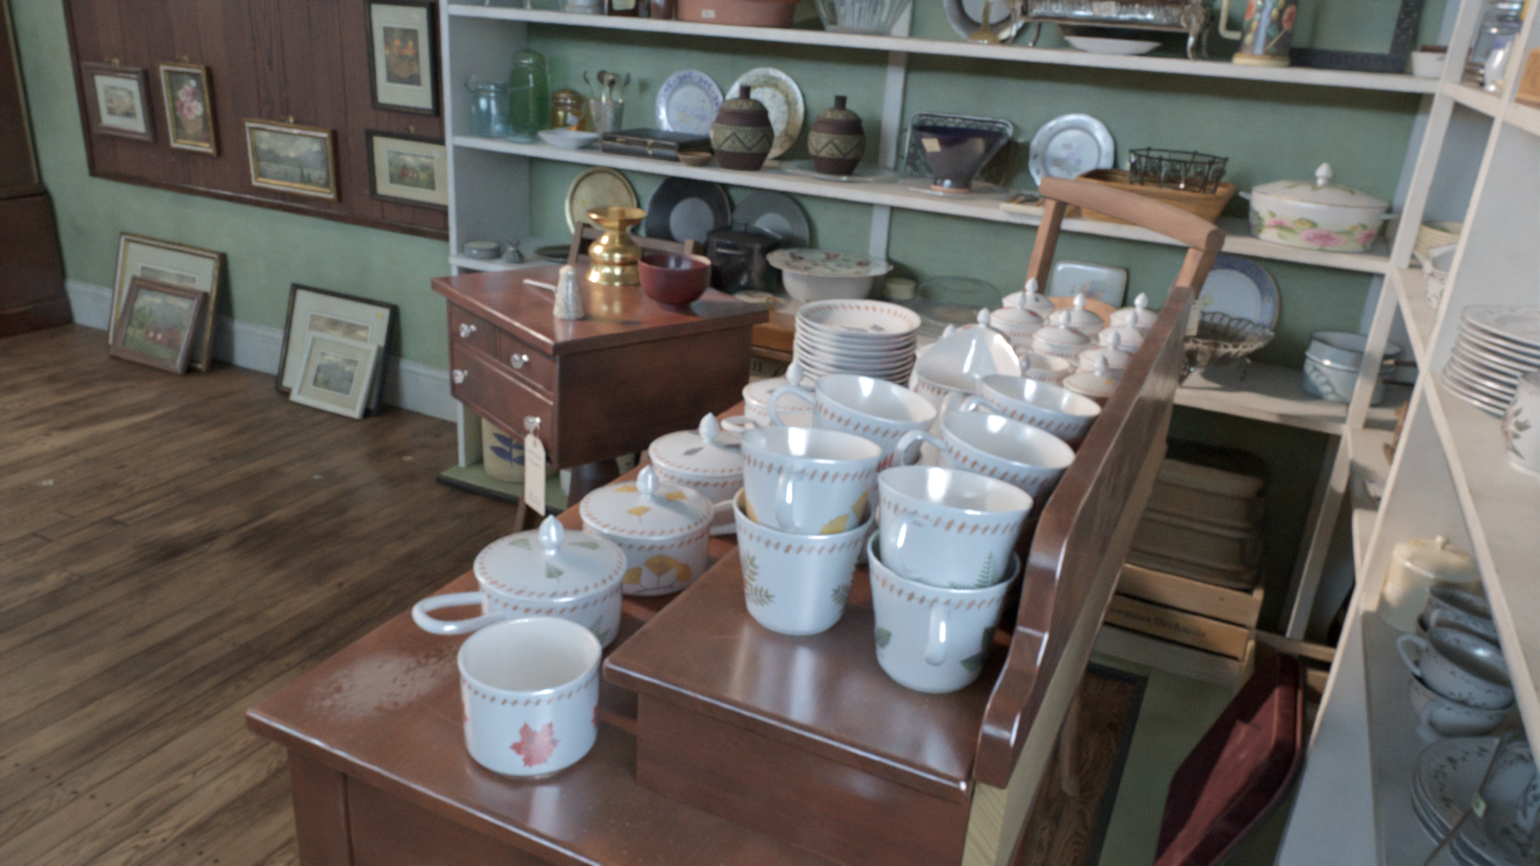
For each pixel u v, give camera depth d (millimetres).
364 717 695
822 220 2509
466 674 636
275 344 3419
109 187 3557
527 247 2750
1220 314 2182
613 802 637
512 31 2646
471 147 2602
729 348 1789
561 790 643
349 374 3189
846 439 670
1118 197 1654
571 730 648
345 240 3175
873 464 619
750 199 2546
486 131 2638
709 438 980
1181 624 2102
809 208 2514
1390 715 1064
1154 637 2238
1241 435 2251
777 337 2104
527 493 1733
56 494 2597
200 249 3416
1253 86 2051
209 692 1925
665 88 2564
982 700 597
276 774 1739
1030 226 2309
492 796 635
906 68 2316
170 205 3455
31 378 3299
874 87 2363
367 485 2749
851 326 1295
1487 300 1159
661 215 2659
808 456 677
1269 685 1594
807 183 2195
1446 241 1604
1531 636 666
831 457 674
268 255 3332
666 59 2557
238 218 3340
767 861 600
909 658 590
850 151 2235
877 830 582
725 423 1091
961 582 567
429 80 2836
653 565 839
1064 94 2200
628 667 608
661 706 623
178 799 1673
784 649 633
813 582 624
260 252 3343
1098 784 1841
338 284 3240
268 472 2784
